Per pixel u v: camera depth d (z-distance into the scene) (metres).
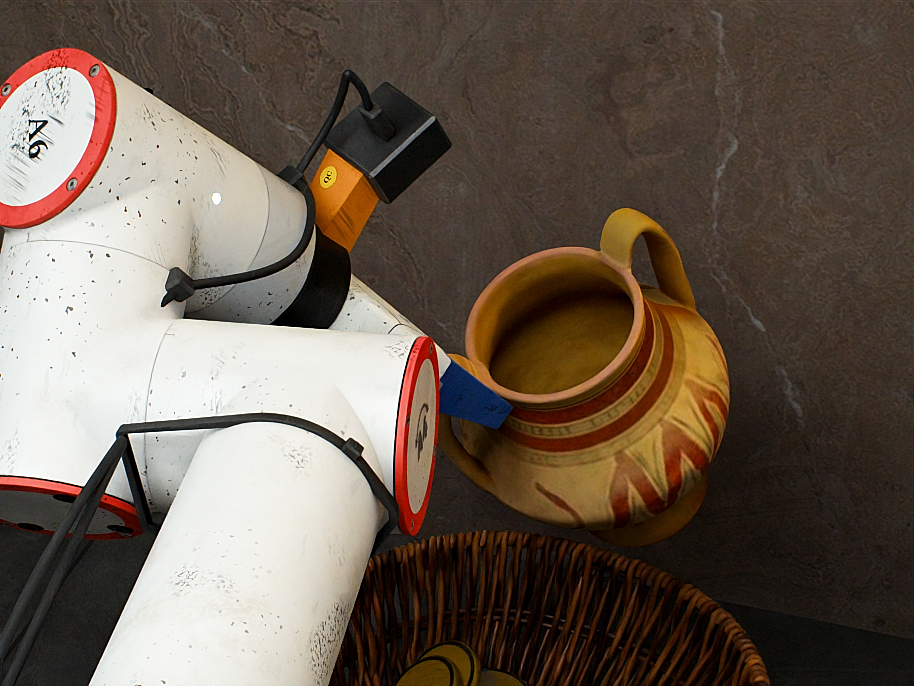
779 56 1.293
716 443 1.158
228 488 0.764
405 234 1.459
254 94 1.437
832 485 1.455
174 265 0.878
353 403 0.818
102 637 1.530
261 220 0.926
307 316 0.975
